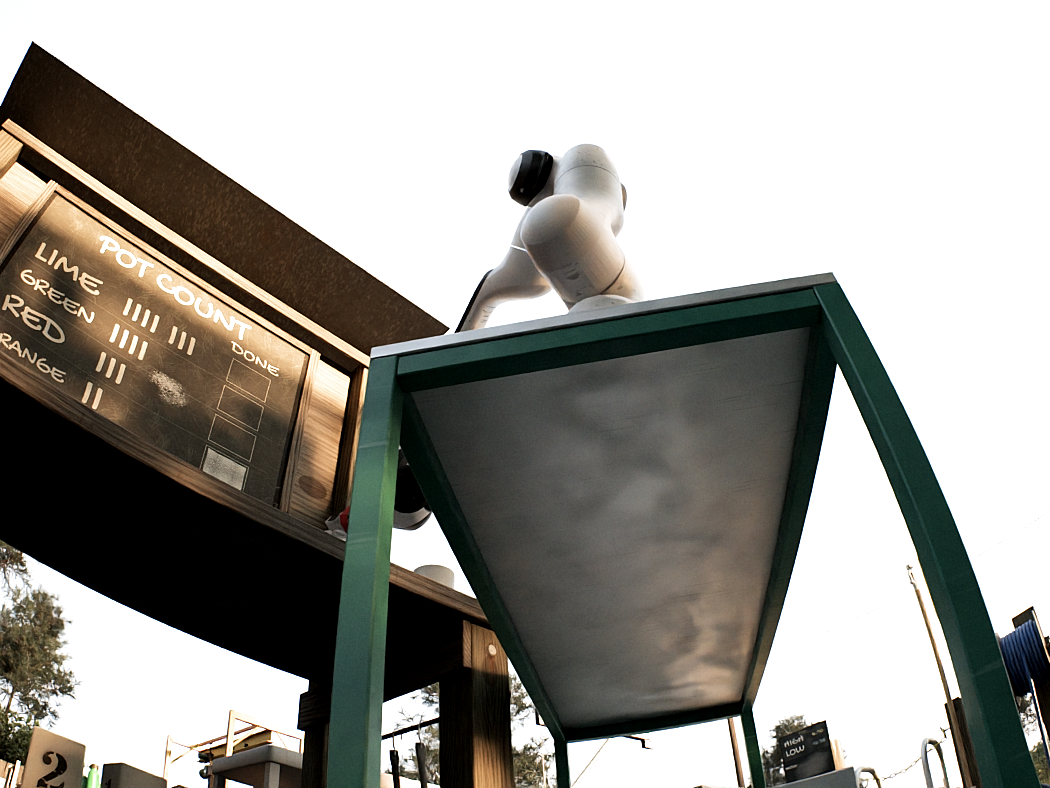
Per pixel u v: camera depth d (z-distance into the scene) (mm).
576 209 921
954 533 409
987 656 344
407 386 623
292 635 1230
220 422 1660
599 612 997
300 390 1930
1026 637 2425
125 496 920
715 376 670
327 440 1924
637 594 965
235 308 1890
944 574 391
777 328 596
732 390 685
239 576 1075
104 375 1456
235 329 1859
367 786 372
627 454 744
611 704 1292
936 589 399
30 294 1378
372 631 447
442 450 725
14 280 1353
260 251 1914
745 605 1021
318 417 1945
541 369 617
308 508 1745
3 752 8307
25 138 1477
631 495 796
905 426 477
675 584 953
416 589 1122
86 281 1533
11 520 971
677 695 1286
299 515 1711
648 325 600
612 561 896
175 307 1729
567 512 812
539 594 948
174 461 909
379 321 2123
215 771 2116
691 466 766
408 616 1178
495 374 618
